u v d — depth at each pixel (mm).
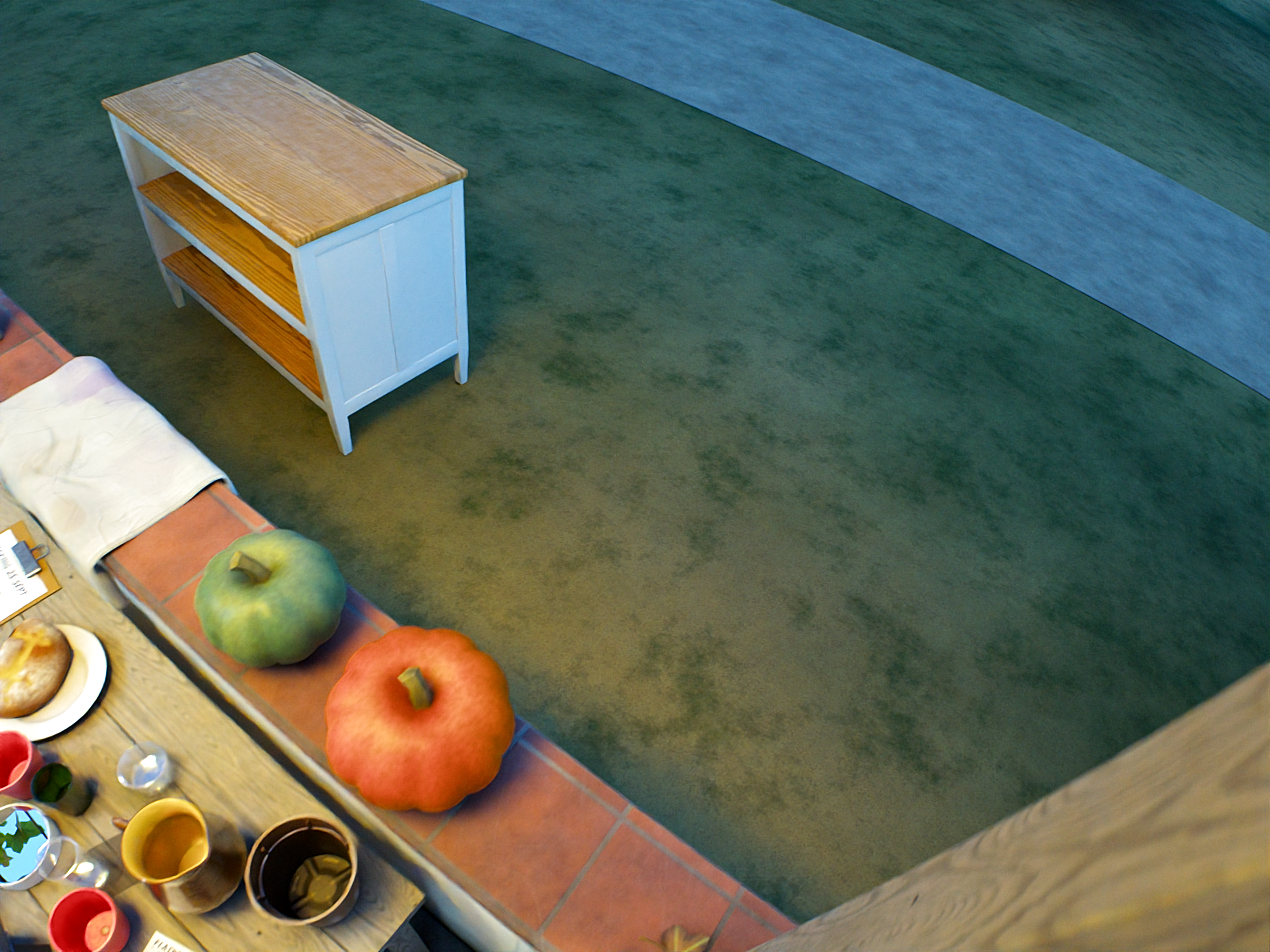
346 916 1148
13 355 1411
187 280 2715
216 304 2657
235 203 2028
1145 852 301
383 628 1196
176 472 1295
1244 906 244
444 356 2757
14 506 1478
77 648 1308
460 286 2595
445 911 1533
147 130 2177
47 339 1452
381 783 908
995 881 425
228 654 1123
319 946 1114
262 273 2315
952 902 464
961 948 410
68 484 1242
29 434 1296
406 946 1470
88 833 1140
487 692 983
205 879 1011
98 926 1054
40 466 1252
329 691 1118
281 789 1249
